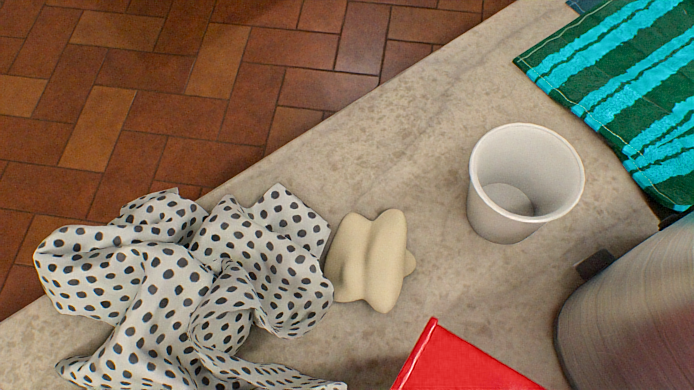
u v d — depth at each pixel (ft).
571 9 1.532
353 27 5.380
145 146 4.861
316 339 1.156
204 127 4.928
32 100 5.142
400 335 1.153
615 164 1.311
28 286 4.325
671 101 1.318
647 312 0.755
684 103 1.307
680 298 0.682
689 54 1.397
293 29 5.400
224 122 4.941
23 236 4.521
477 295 1.184
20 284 4.335
